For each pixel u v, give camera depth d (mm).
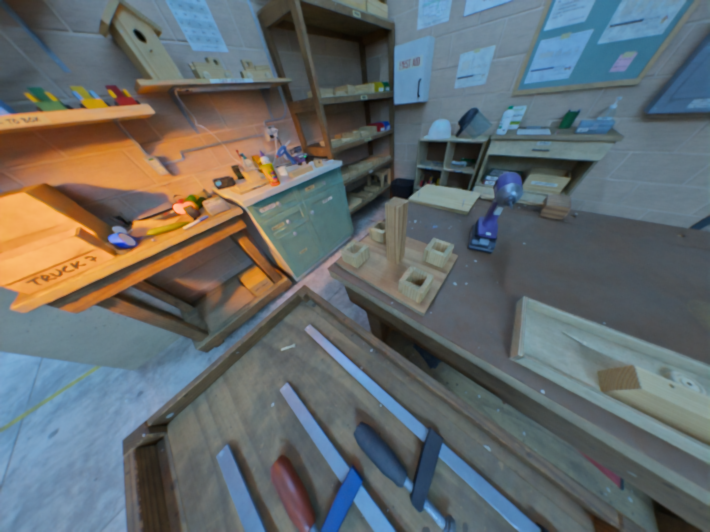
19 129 612
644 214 1339
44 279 598
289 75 1345
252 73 1067
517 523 202
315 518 218
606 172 1321
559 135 1104
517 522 203
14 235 616
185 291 1348
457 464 241
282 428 297
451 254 524
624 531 181
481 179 1691
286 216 1236
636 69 997
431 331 388
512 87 1335
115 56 772
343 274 532
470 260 522
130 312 815
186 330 1043
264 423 305
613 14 938
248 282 1343
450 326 382
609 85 1077
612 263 460
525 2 1076
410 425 276
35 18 623
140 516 220
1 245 607
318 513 229
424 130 1905
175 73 826
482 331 367
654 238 512
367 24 1415
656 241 502
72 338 916
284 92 1347
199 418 318
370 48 1711
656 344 315
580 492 201
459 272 492
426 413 294
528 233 587
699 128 1000
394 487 239
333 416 303
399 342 1005
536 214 666
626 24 934
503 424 713
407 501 230
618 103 1107
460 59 1402
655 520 519
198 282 1397
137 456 264
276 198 1126
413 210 781
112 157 868
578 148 1098
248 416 314
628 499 551
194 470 269
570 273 451
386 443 272
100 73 760
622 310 367
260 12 1050
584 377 287
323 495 240
